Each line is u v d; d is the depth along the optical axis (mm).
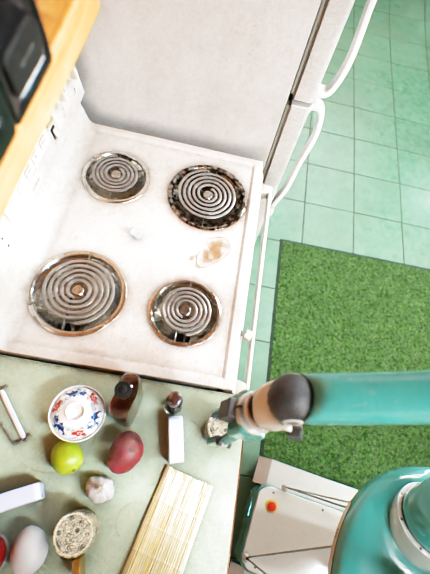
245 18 948
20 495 799
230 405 644
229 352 1025
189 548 841
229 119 1220
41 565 776
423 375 529
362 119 2835
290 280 2200
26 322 985
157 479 894
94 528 771
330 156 2638
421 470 947
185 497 879
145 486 885
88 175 1199
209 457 929
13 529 817
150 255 1112
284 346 2034
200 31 991
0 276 883
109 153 1230
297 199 2449
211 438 732
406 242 2439
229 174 1269
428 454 1920
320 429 1891
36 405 918
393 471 948
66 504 848
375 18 3381
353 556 845
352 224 2433
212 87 1130
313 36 971
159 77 1124
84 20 490
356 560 841
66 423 839
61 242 1087
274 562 1448
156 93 1173
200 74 1098
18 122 355
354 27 3286
